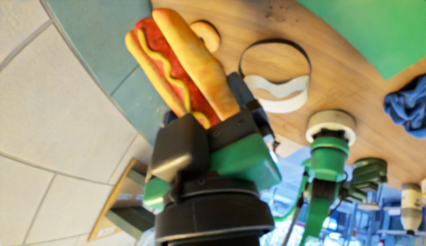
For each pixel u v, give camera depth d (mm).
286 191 4974
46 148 214
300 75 326
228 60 390
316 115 386
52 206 245
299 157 2527
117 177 504
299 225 5245
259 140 68
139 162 608
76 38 200
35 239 190
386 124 283
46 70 172
